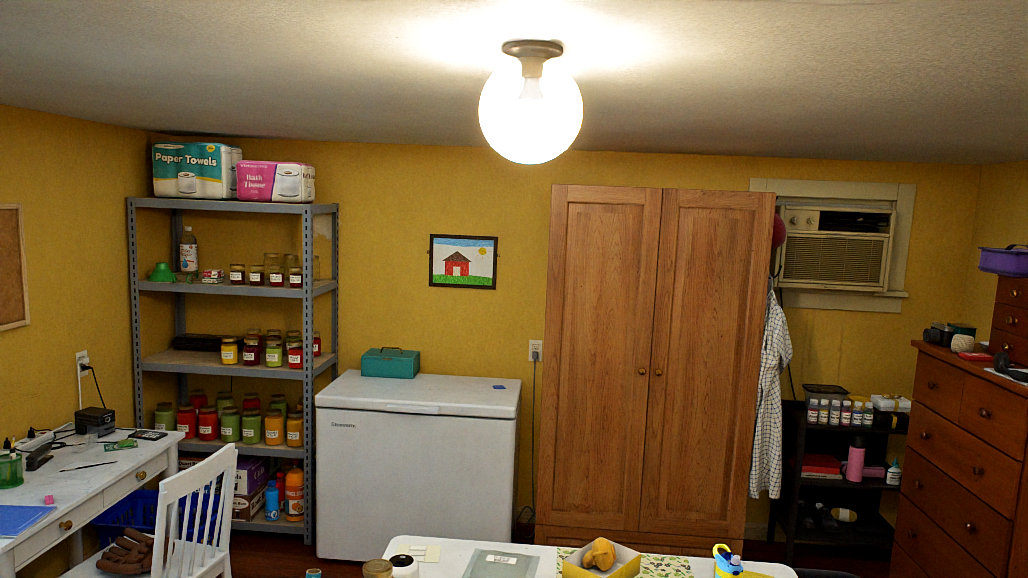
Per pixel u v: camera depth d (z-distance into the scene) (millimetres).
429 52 1419
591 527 3279
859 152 3103
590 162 3607
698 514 3234
